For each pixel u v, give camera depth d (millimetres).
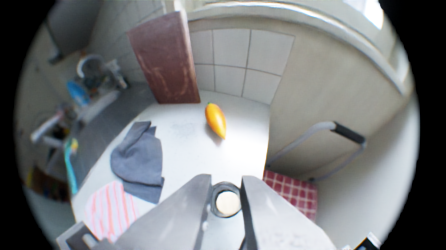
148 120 251
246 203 50
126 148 158
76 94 304
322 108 191
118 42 281
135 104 332
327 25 61
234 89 289
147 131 222
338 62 99
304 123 258
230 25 159
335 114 175
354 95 109
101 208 81
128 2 119
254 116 242
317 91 172
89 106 420
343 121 167
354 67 77
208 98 303
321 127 159
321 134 245
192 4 179
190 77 219
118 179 138
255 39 160
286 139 350
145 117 261
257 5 98
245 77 243
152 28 122
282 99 245
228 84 285
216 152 182
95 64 617
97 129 246
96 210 72
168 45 156
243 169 157
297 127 283
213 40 196
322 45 100
